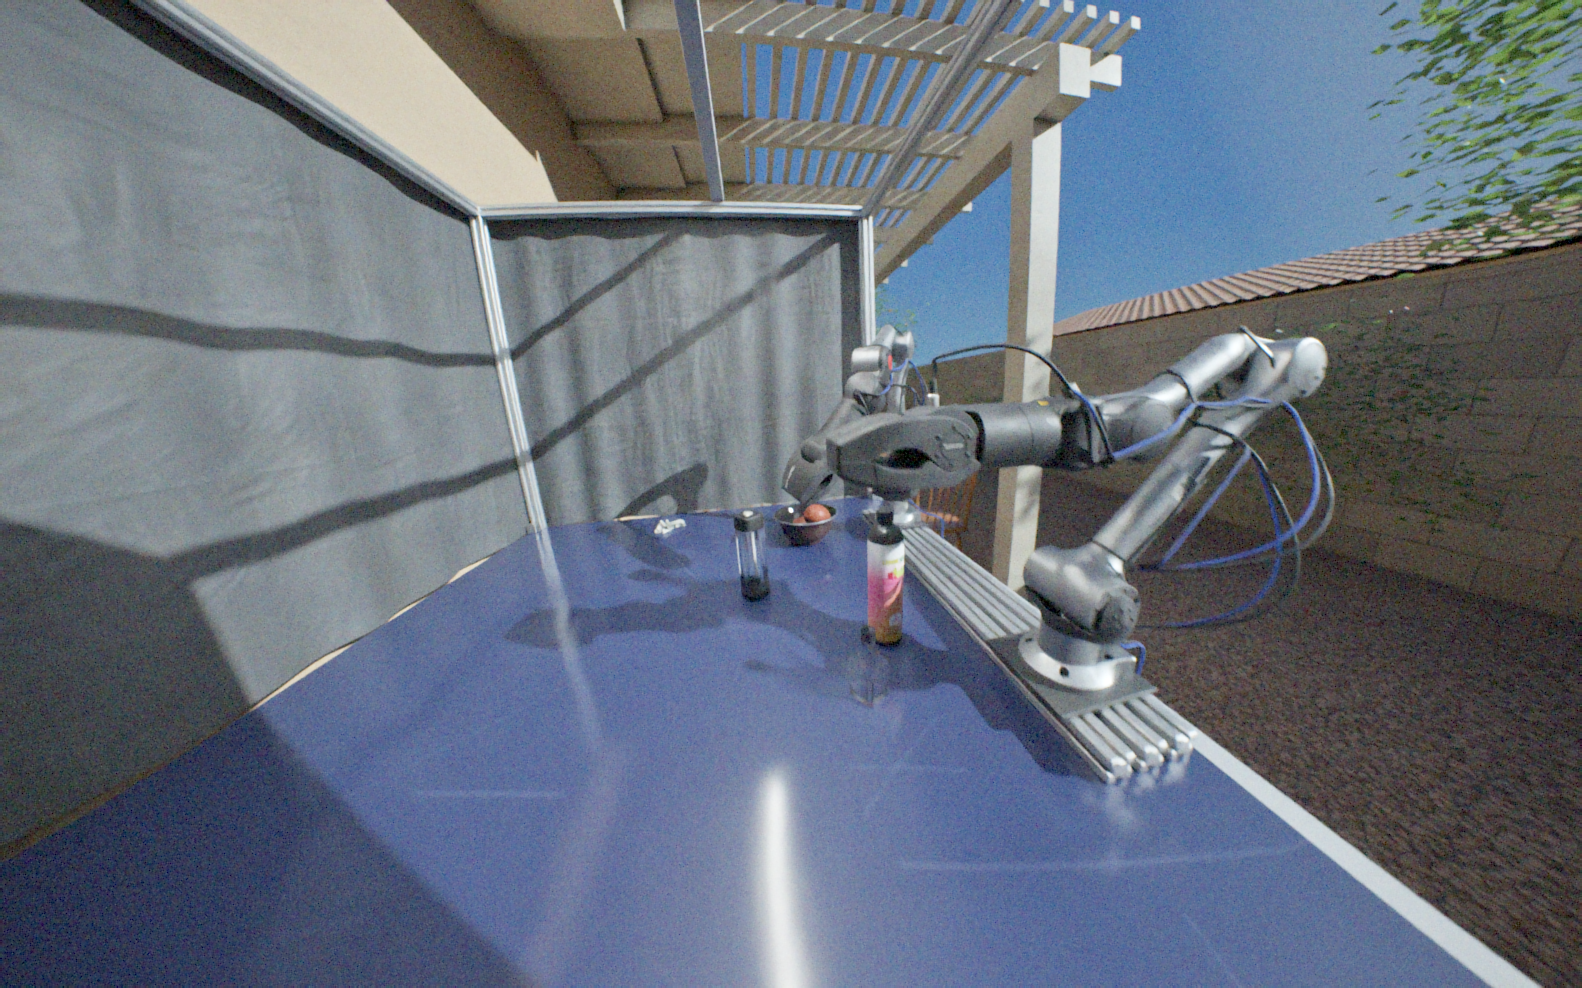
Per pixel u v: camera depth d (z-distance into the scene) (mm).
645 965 220
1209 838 264
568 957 223
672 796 335
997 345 314
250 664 439
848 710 427
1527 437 1506
